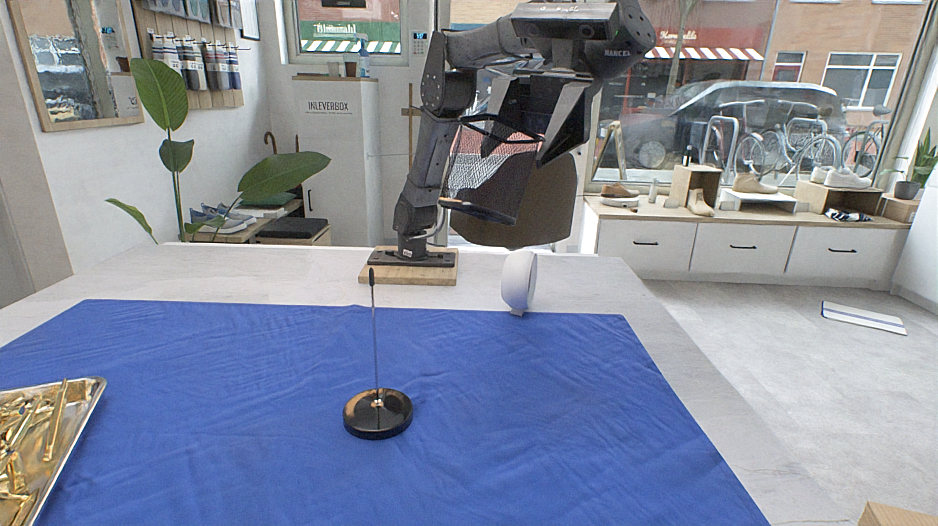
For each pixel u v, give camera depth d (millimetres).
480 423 574
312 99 2914
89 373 661
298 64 3307
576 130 552
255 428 563
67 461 475
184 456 519
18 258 1810
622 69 580
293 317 831
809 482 504
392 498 472
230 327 793
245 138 3098
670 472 512
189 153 2096
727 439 564
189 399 612
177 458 516
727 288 3087
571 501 473
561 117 520
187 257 1104
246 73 3078
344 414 569
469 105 862
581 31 539
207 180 2693
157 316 824
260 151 3310
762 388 2050
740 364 2227
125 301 877
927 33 3151
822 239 2991
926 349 2397
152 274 1003
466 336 781
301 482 489
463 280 1009
